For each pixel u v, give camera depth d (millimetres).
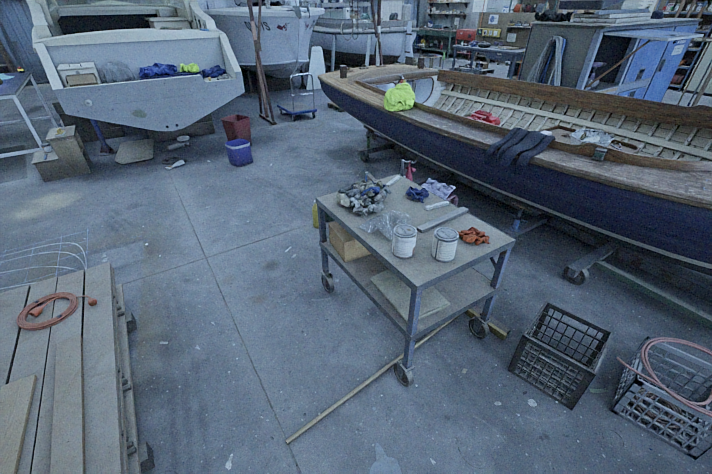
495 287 1857
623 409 1740
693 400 1759
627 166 1924
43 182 4057
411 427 1682
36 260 2814
